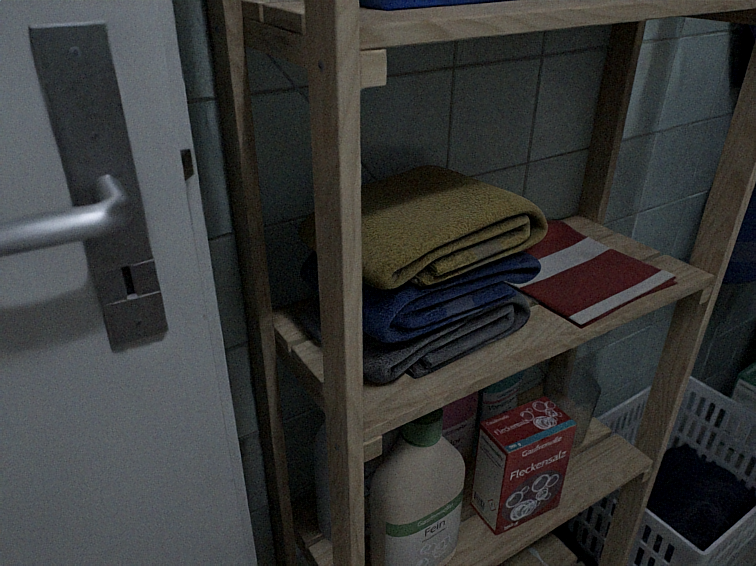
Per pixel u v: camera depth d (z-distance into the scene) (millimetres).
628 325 1266
